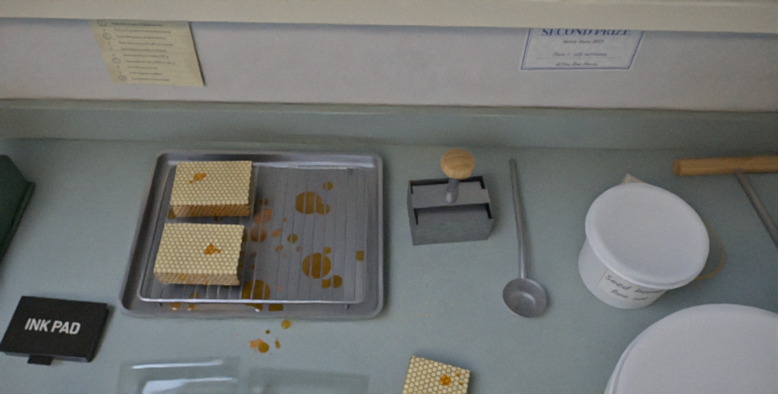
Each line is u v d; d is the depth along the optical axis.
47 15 0.374
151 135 0.801
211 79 0.745
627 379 0.451
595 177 0.796
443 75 0.741
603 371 0.653
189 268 0.656
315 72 0.736
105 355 0.649
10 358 0.645
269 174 0.781
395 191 0.776
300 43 0.700
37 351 0.634
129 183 0.773
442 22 0.379
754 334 0.474
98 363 0.644
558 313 0.689
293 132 0.796
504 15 0.375
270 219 0.744
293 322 0.675
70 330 0.647
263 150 0.807
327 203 0.759
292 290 0.692
